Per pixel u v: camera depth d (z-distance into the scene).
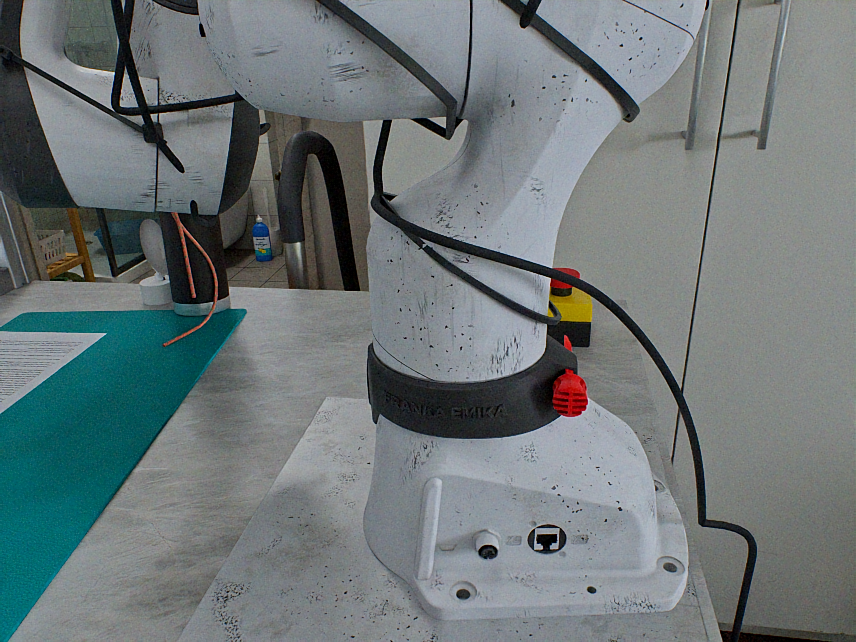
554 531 0.395
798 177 0.893
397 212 0.362
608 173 0.929
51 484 0.541
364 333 0.806
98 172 0.437
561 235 0.975
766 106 0.830
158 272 0.921
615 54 0.308
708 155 0.899
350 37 0.292
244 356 0.758
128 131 0.434
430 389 0.368
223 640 0.381
